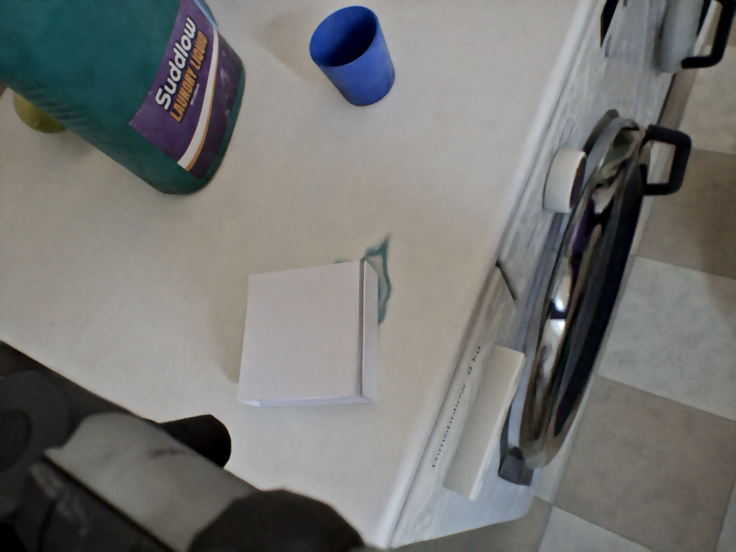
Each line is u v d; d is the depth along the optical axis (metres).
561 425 0.857
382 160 0.490
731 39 1.433
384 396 0.418
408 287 0.440
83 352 0.541
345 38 0.506
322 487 0.412
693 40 0.923
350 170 0.499
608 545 1.167
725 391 1.183
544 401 0.630
